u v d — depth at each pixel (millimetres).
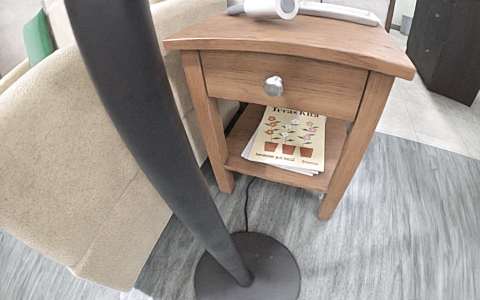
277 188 702
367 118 324
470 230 490
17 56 686
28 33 531
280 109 725
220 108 723
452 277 394
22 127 141
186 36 310
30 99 148
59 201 210
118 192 345
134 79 63
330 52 252
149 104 73
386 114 989
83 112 242
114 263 331
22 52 721
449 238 494
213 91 398
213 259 512
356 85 295
